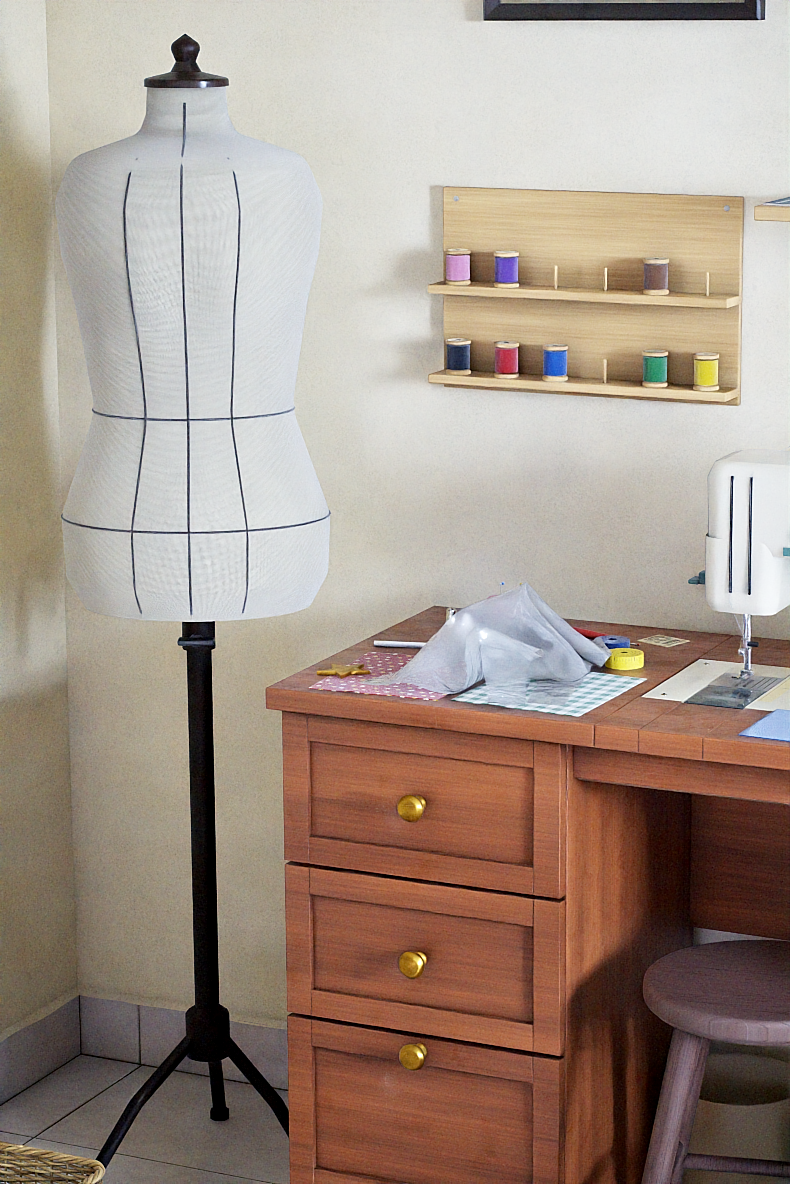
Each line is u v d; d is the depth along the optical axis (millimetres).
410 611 4201
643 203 3917
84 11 4232
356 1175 3825
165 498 3848
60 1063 4536
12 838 4371
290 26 4100
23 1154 3822
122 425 3869
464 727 3607
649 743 3507
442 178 4048
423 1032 3737
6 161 4202
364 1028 3773
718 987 3570
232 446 3854
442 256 4071
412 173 4066
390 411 4152
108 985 4550
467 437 4109
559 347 3965
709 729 3509
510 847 3641
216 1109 4331
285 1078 4438
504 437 4086
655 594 4036
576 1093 3719
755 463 3615
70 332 4348
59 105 4280
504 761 3612
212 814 4045
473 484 4120
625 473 4020
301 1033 3814
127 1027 4542
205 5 4149
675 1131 3538
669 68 3881
